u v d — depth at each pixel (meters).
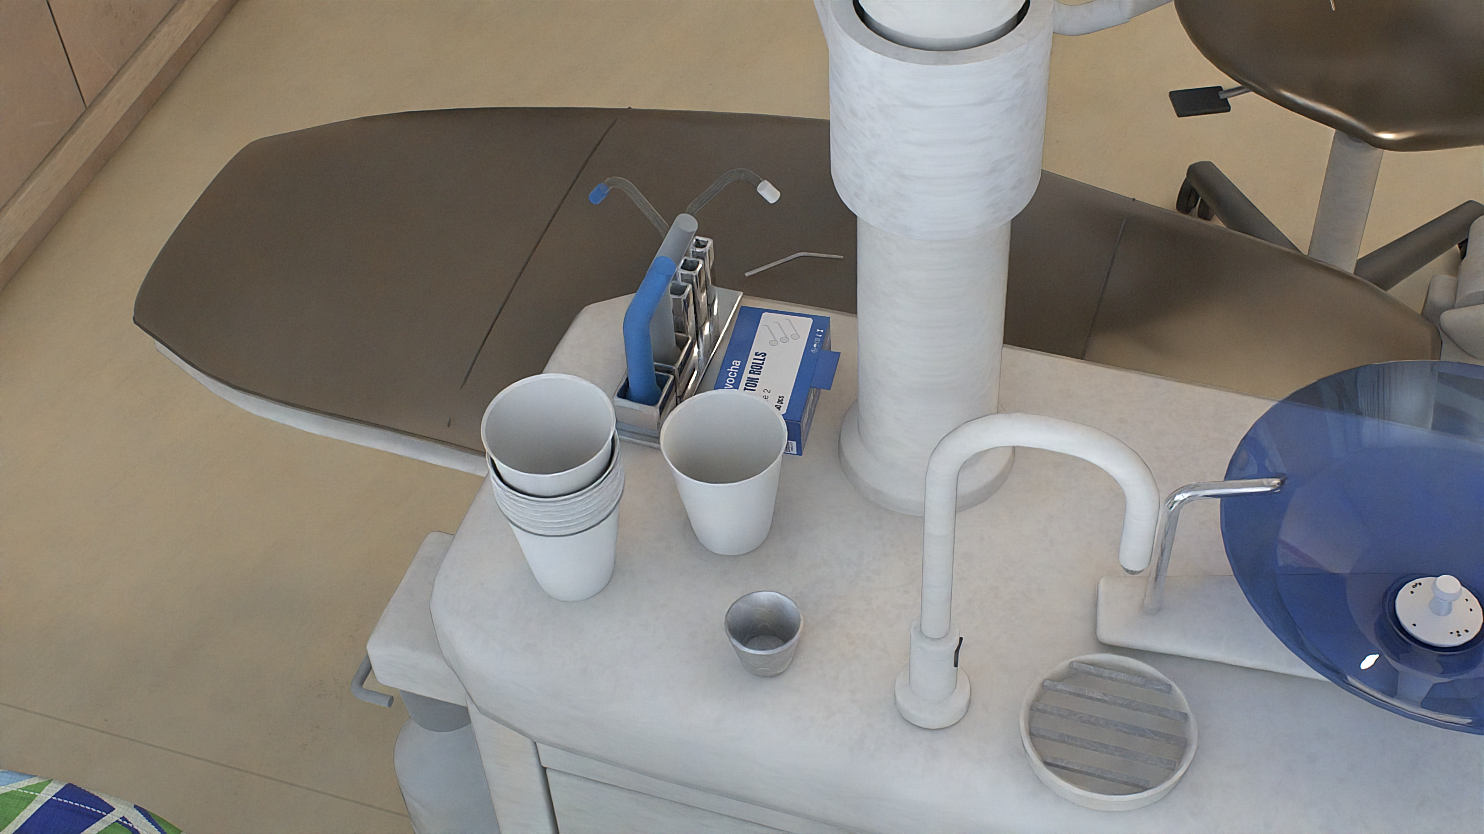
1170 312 1.721
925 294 1.027
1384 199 2.597
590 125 1.882
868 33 0.922
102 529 2.318
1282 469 1.151
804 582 1.111
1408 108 1.882
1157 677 1.043
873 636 1.085
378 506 2.322
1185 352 1.692
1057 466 1.160
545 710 1.102
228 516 2.322
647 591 1.113
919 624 1.015
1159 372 1.673
